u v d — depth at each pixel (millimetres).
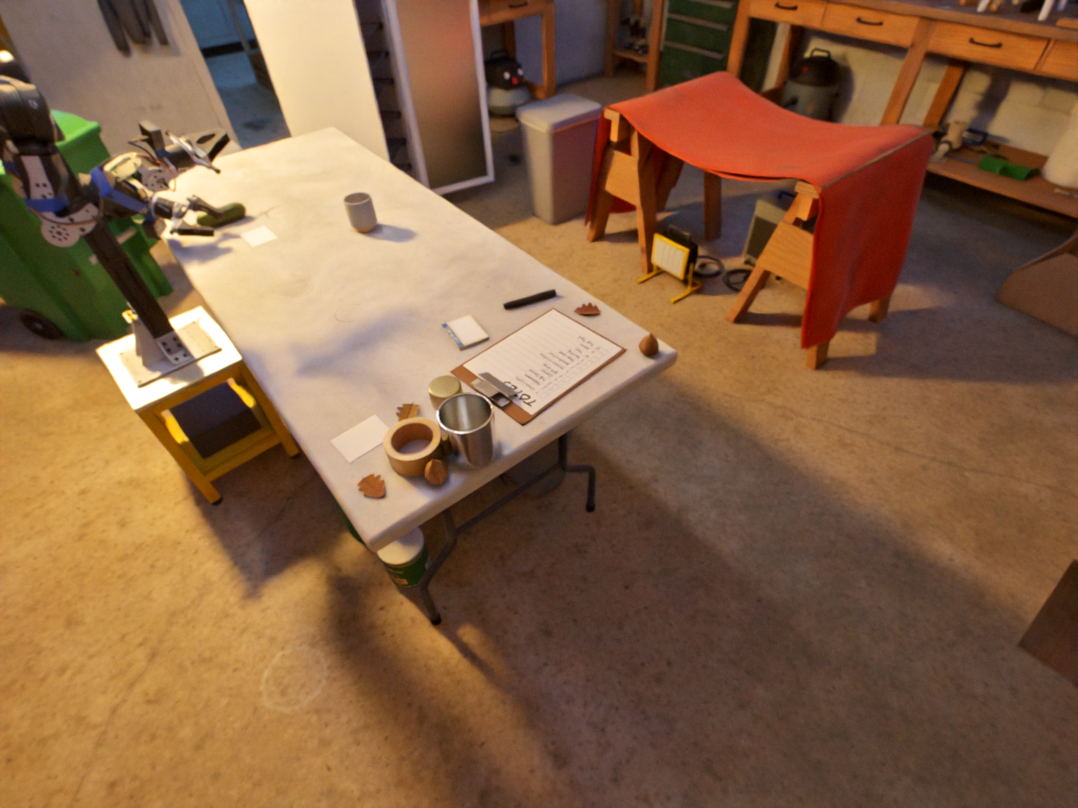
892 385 2197
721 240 2977
